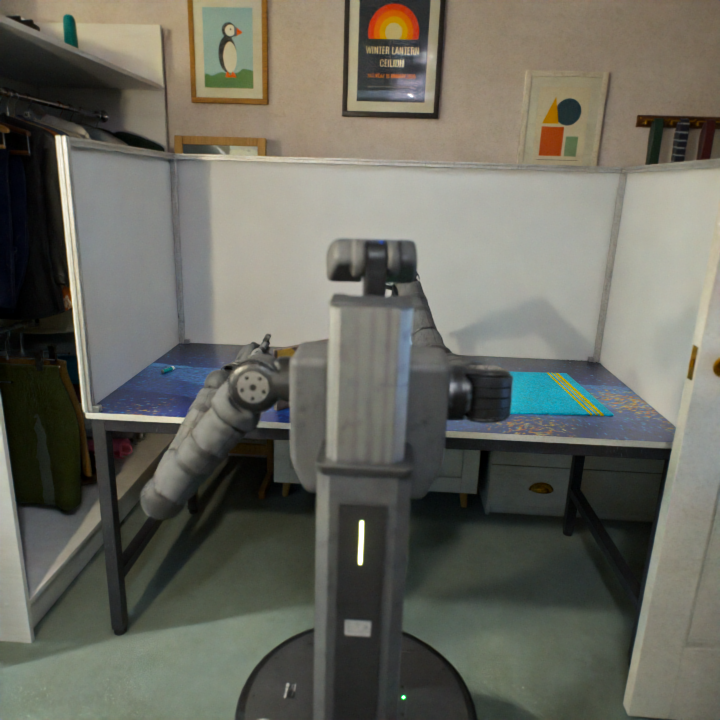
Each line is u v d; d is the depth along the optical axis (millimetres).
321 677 1105
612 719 1611
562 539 2442
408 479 997
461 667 1770
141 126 2657
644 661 1563
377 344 934
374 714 1110
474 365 1197
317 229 2231
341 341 936
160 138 2666
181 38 2593
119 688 1658
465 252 2223
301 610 1985
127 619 1871
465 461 2536
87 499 2357
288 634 1877
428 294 2274
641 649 1554
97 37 2569
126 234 1846
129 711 1587
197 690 1660
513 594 2098
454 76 2565
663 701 1593
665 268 1778
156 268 2098
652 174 1896
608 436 1592
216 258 2282
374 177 2169
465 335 2309
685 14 2447
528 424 1656
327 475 987
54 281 1983
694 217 1623
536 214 2172
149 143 2582
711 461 1401
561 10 2472
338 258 1083
